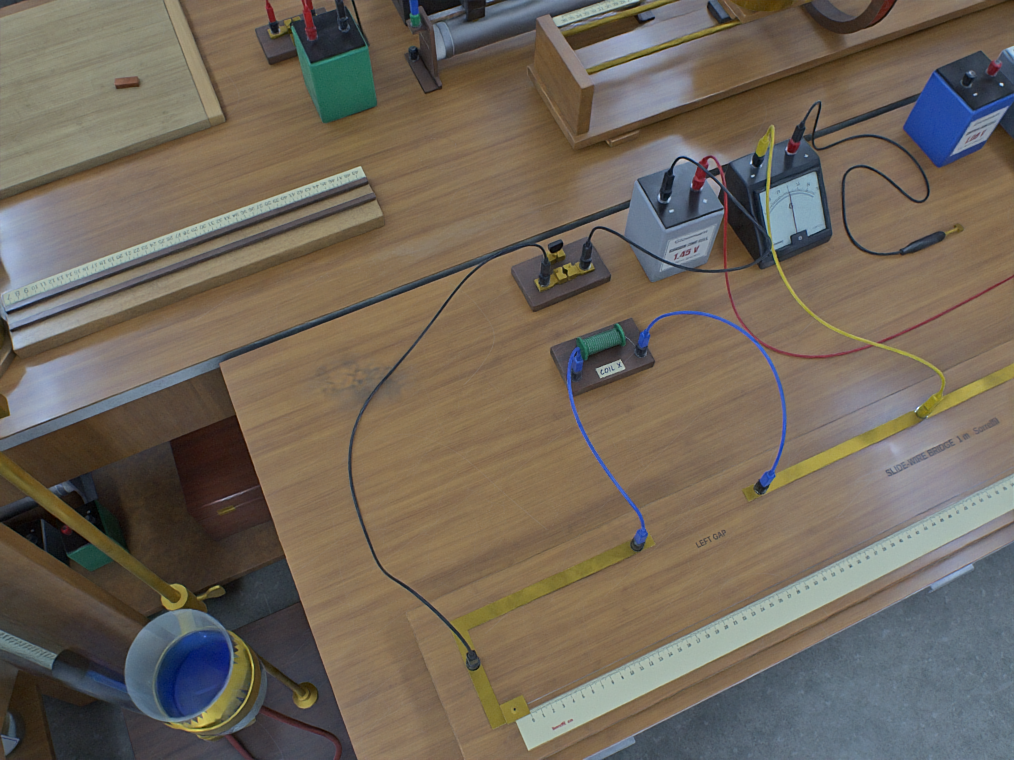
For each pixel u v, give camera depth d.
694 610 0.862
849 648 1.662
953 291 1.054
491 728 0.815
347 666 0.867
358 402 0.988
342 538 0.922
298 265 1.064
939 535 0.893
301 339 1.021
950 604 1.697
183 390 1.045
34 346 0.997
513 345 1.019
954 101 1.061
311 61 1.065
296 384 0.997
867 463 0.928
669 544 0.890
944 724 1.603
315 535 0.923
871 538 0.894
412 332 1.026
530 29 1.185
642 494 0.944
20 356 1.001
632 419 0.981
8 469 0.609
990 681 1.636
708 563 0.882
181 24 1.213
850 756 1.580
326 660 0.869
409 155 1.136
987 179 1.127
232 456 1.518
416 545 0.919
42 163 1.109
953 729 1.600
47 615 0.930
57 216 1.094
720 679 0.864
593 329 1.029
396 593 0.898
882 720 1.607
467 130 1.154
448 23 1.147
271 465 0.955
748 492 0.912
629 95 1.144
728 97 1.181
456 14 1.133
